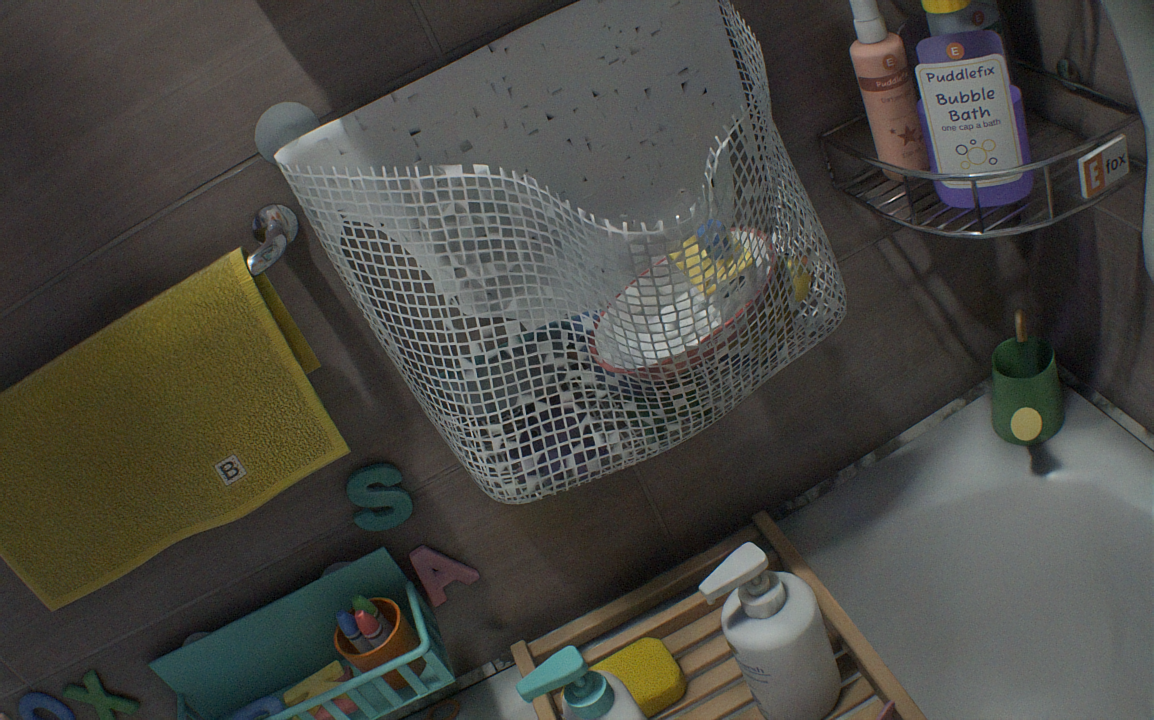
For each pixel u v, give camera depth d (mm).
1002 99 630
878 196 766
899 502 907
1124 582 832
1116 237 748
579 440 742
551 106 697
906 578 934
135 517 670
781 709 720
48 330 658
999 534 904
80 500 647
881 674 727
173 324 617
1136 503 780
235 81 627
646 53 697
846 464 962
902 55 706
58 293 649
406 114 660
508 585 896
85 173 619
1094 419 876
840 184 805
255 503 687
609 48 687
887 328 899
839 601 934
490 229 724
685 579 912
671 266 706
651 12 683
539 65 678
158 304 616
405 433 791
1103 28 630
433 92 658
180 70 611
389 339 693
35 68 574
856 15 699
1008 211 885
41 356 664
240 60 622
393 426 785
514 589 901
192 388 639
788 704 713
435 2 646
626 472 877
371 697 808
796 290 692
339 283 717
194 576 790
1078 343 890
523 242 738
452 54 667
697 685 818
